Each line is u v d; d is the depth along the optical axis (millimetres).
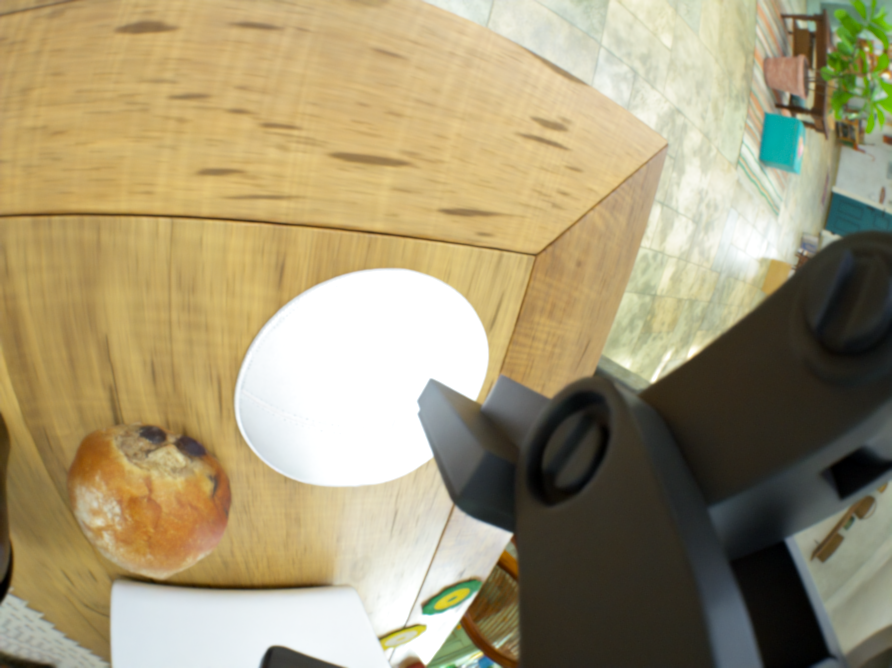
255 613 203
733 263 2320
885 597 972
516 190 206
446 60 155
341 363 168
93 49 78
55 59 69
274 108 131
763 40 1527
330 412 171
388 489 264
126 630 124
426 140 169
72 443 132
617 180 243
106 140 100
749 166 1920
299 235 161
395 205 177
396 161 167
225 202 138
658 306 1900
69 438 130
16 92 63
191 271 142
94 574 159
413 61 149
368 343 173
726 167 1757
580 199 233
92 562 156
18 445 110
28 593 122
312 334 167
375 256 184
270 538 229
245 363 168
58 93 77
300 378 165
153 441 144
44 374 114
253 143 134
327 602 245
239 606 201
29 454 115
